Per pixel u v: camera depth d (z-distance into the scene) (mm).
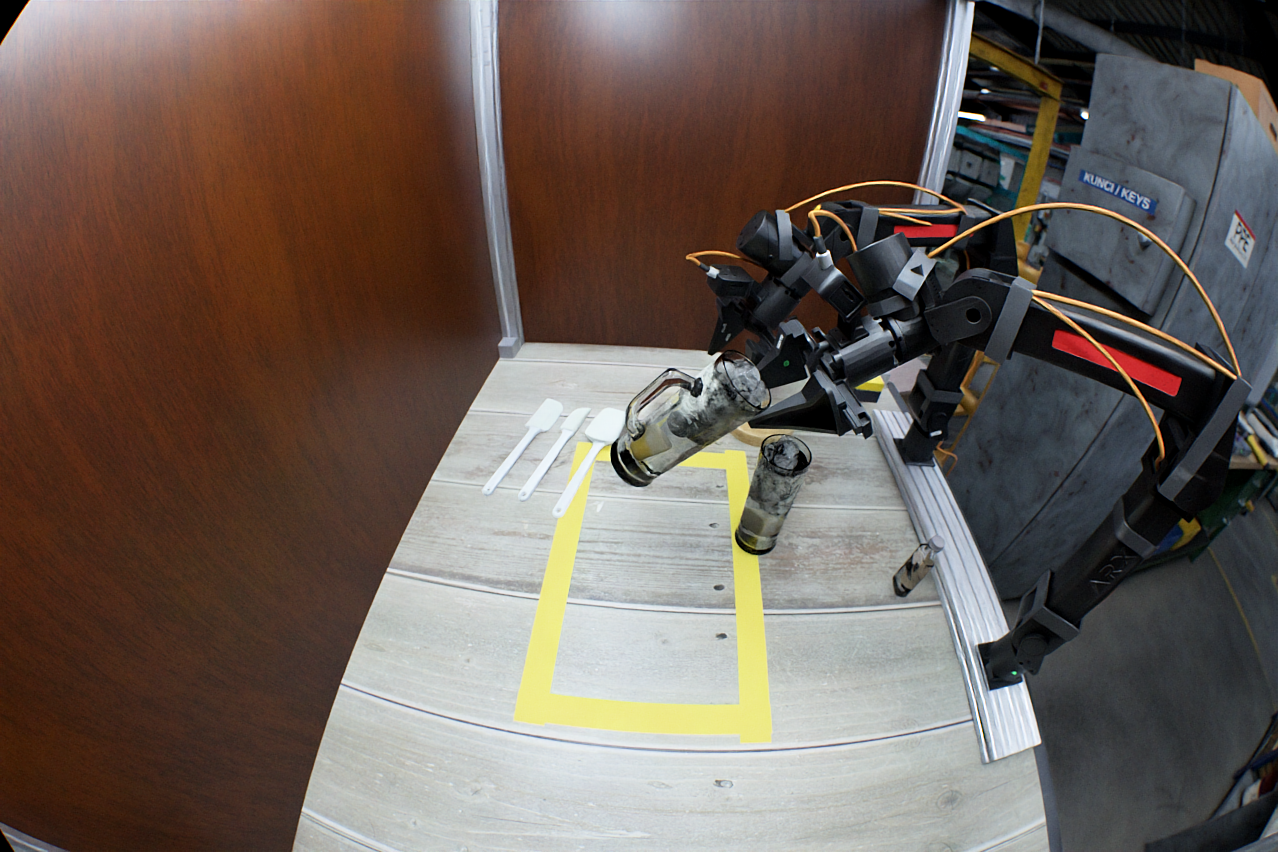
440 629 485
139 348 166
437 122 521
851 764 369
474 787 345
